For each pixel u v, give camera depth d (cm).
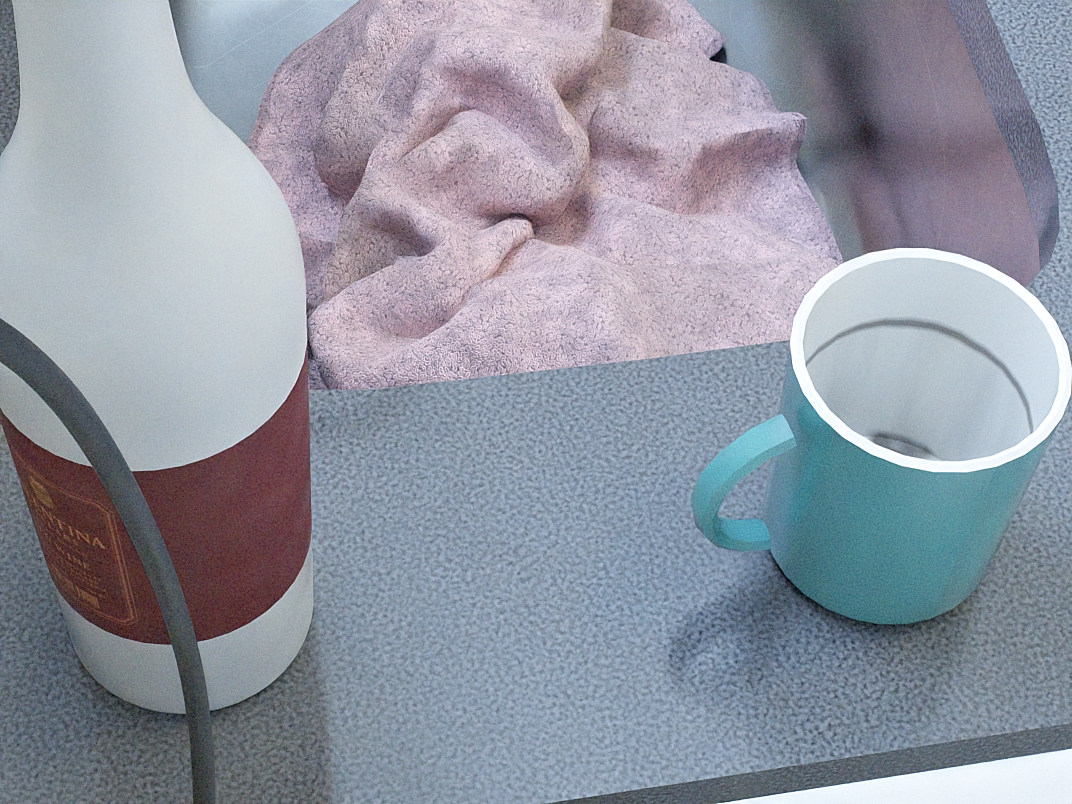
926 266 63.3
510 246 90.5
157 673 61.0
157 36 45.1
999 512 61.5
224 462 53.1
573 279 85.9
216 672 61.3
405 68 93.0
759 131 97.6
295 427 55.4
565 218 95.2
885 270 63.3
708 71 99.5
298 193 97.3
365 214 89.8
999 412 65.5
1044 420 59.6
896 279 63.7
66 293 48.4
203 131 48.3
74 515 54.6
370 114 94.0
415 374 85.6
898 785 38.7
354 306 89.2
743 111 99.8
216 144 48.9
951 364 66.1
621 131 94.3
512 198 91.2
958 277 63.3
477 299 85.8
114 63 44.7
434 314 88.4
